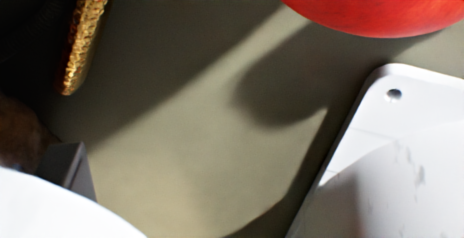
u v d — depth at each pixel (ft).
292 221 1.014
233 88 0.885
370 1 0.546
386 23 0.568
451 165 0.846
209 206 1.000
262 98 0.893
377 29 0.578
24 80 0.883
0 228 0.225
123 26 0.837
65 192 0.263
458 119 0.883
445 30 0.834
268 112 0.905
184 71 0.872
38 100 0.900
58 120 0.918
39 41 0.851
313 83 0.879
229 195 0.987
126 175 0.969
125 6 0.822
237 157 0.948
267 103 0.897
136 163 0.957
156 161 0.954
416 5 0.554
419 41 0.843
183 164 0.957
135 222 1.020
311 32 0.838
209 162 0.954
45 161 0.345
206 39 0.846
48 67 0.872
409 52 0.852
